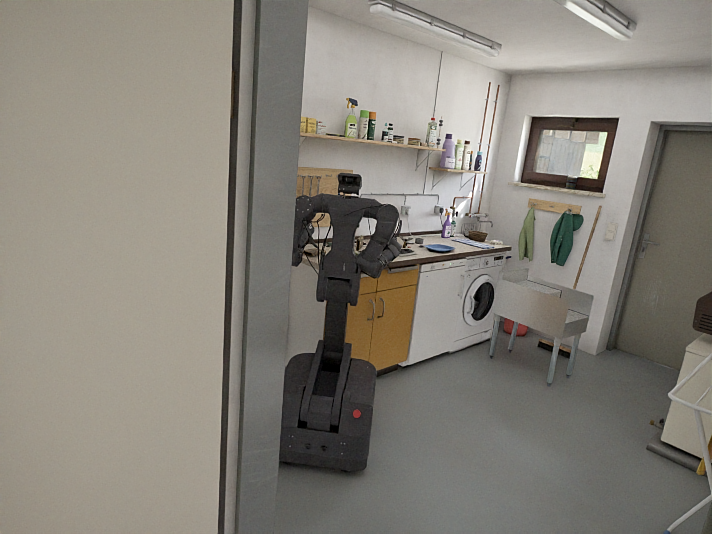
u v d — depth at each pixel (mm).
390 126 3657
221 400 1070
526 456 2668
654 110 3716
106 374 873
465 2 2585
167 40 808
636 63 3604
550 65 3977
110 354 869
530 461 2626
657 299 4122
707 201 3794
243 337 1089
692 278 3918
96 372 860
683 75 3556
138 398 929
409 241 3781
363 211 2425
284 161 1030
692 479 2609
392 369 3529
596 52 3390
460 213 4563
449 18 2913
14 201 713
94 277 818
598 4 2308
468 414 3046
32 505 837
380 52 3411
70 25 709
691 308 3943
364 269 2446
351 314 2982
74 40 716
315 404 2312
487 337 4289
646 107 3755
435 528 2089
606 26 2476
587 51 3387
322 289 2461
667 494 2465
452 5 2658
